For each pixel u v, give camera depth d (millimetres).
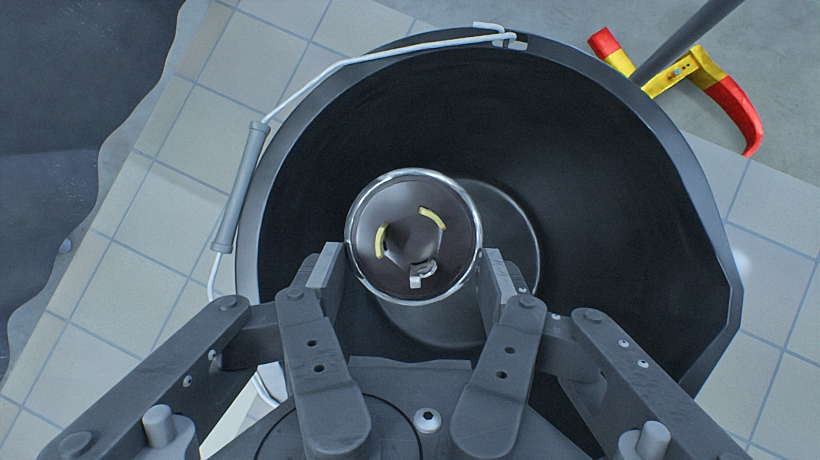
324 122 305
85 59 482
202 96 579
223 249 281
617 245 364
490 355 97
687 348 276
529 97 338
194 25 1498
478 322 516
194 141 572
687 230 287
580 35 1442
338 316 398
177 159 571
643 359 106
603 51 1360
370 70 294
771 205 535
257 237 284
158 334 545
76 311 552
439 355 499
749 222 534
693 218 280
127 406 85
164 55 582
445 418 87
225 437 528
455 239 163
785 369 513
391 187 162
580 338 117
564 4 1456
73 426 80
